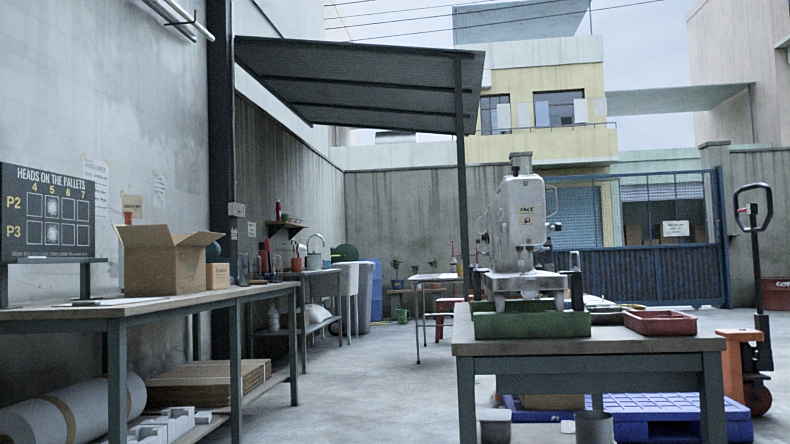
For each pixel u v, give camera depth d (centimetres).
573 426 233.5
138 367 320.1
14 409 198.3
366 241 920.6
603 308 172.3
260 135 538.5
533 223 136.4
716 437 126.8
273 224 549.3
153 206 343.0
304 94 601.3
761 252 857.8
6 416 196.9
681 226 861.0
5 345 227.8
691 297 855.3
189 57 399.2
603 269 872.4
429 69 474.5
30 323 184.3
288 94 604.6
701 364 128.5
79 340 271.9
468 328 159.9
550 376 135.7
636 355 130.0
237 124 482.4
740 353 316.3
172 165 368.6
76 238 230.0
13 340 232.0
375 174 925.6
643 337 131.5
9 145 234.3
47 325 183.6
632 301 862.3
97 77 294.5
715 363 127.7
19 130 240.1
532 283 136.0
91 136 287.6
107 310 179.5
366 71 500.8
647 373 133.5
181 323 371.3
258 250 519.7
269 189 557.6
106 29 304.1
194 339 376.4
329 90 575.0
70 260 217.4
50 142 258.2
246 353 480.2
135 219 323.6
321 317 561.5
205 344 404.6
